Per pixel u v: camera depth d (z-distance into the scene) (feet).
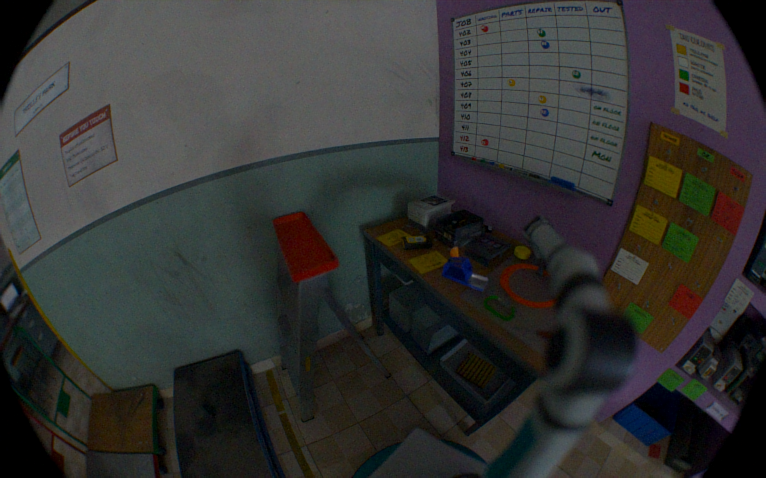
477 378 2.884
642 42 0.623
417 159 3.736
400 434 2.722
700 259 0.661
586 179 1.870
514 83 2.201
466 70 2.732
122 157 1.344
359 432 2.765
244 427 1.985
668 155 0.887
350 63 2.473
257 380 3.478
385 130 3.194
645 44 0.605
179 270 2.259
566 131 1.900
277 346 3.691
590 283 0.657
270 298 3.251
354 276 4.029
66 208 0.864
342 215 3.402
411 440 1.252
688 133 0.600
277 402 3.129
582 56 1.318
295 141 2.584
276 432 2.596
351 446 2.531
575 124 1.769
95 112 0.850
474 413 2.414
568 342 0.521
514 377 1.614
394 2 2.259
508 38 1.953
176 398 2.009
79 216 1.059
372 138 3.141
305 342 2.115
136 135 1.380
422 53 2.901
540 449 0.437
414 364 3.966
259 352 3.509
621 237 1.635
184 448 1.334
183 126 1.726
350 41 2.317
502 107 2.520
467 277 2.260
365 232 3.400
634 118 1.139
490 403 2.505
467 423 2.758
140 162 1.531
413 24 2.581
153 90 1.303
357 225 3.625
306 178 2.868
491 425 2.630
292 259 2.086
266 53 1.889
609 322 0.459
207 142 1.978
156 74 1.236
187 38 1.253
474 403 2.558
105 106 0.929
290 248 2.263
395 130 3.281
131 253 1.742
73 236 1.019
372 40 2.446
